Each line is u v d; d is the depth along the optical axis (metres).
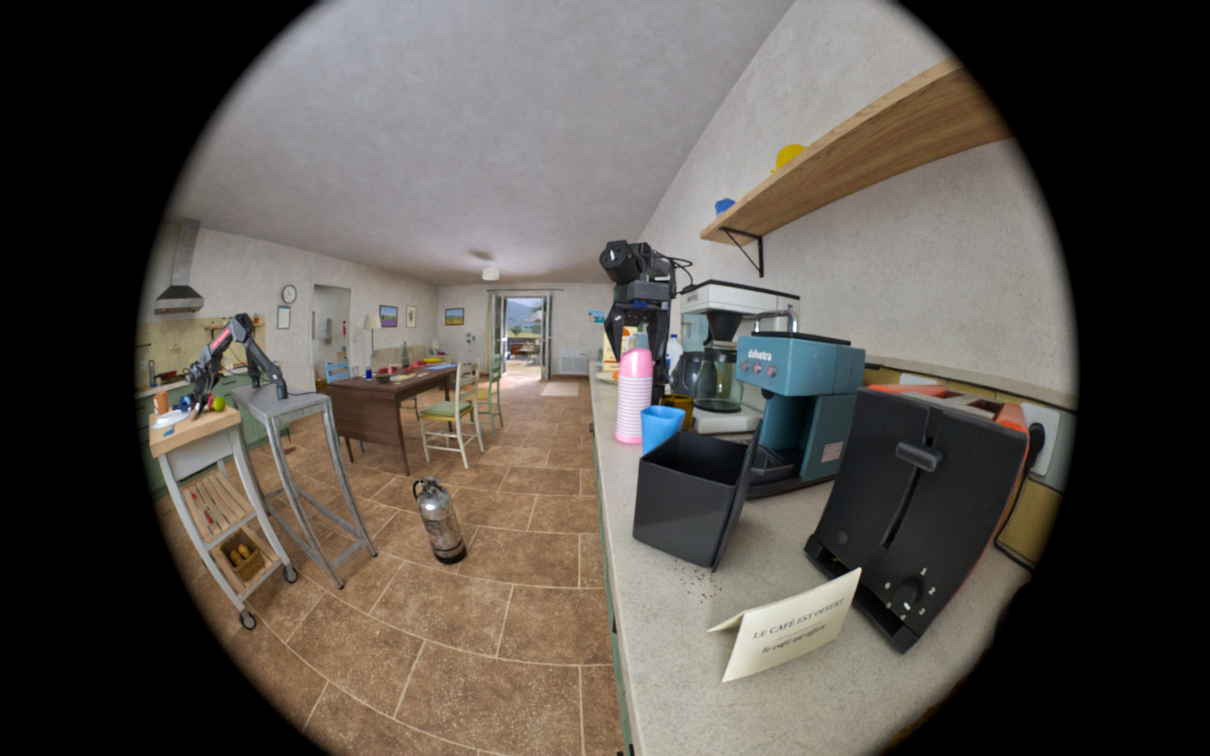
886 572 0.087
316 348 3.829
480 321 6.627
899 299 0.332
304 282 2.043
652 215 2.568
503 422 3.222
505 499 1.635
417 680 0.321
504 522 1.392
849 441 0.165
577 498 1.737
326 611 0.369
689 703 0.072
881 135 0.168
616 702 0.411
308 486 1.072
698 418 0.569
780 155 0.458
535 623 0.742
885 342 0.384
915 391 0.139
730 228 0.831
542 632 0.702
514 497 1.674
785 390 0.287
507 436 2.778
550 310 6.774
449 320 6.527
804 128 0.457
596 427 0.618
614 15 0.384
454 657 0.485
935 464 0.068
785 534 0.230
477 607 0.761
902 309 0.327
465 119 0.977
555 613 0.809
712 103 0.884
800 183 0.445
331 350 3.896
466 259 4.105
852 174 0.322
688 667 0.102
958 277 0.166
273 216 0.875
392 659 0.355
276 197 0.698
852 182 0.348
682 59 0.611
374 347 3.994
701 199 1.353
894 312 0.351
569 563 1.125
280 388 0.551
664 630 0.138
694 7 0.288
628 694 0.091
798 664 0.076
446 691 0.328
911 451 0.089
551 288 6.663
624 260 0.483
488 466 2.069
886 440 0.126
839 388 0.294
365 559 0.777
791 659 0.083
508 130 1.173
